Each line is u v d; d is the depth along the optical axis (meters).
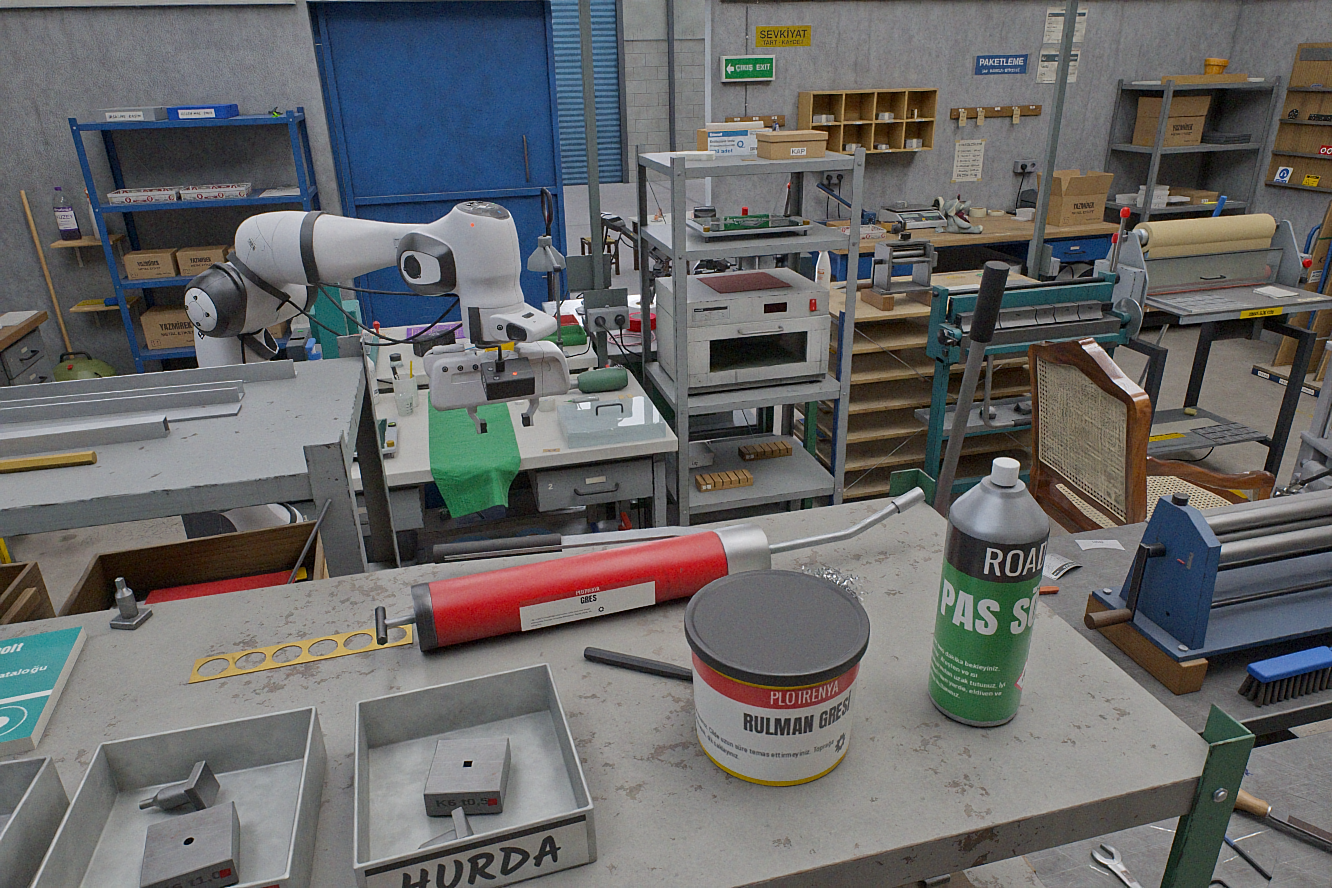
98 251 4.775
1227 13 5.876
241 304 1.349
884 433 3.721
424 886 0.515
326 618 0.802
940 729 0.651
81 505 0.838
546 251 3.306
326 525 0.902
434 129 5.133
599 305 3.165
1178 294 3.680
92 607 1.153
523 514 3.509
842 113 5.301
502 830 0.518
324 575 1.166
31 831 0.552
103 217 4.720
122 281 4.506
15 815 0.538
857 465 3.741
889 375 3.614
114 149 4.608
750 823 0.575
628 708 0.680
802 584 0.654
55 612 1.254
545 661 0.736
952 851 0.567
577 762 0.567
